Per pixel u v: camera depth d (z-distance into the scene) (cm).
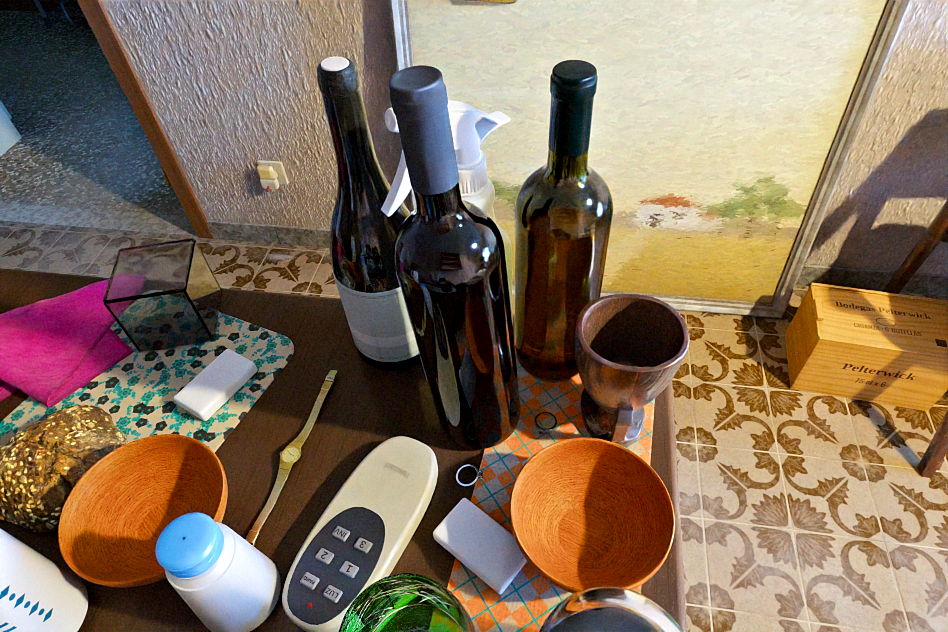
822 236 178.3
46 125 274.1
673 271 180.1
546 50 144.6
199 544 38.6
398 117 33.0
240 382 59.2
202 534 39.1
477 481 52.2
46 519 49.7
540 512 48.5
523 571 47.2
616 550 47.0
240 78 168.6
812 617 128.8
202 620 43.6
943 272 181.3
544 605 45.6
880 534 139.7
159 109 180.5
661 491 45.8
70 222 226.9
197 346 63.7
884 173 160.4
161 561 38.2
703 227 169.0
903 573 133.9
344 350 62.8
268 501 51.8
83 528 47.3
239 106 175.5
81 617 45.4
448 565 48.0
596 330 51.4
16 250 217.7
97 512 48.7
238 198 202.5
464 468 53.3
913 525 140.7
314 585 45.2
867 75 136.1
